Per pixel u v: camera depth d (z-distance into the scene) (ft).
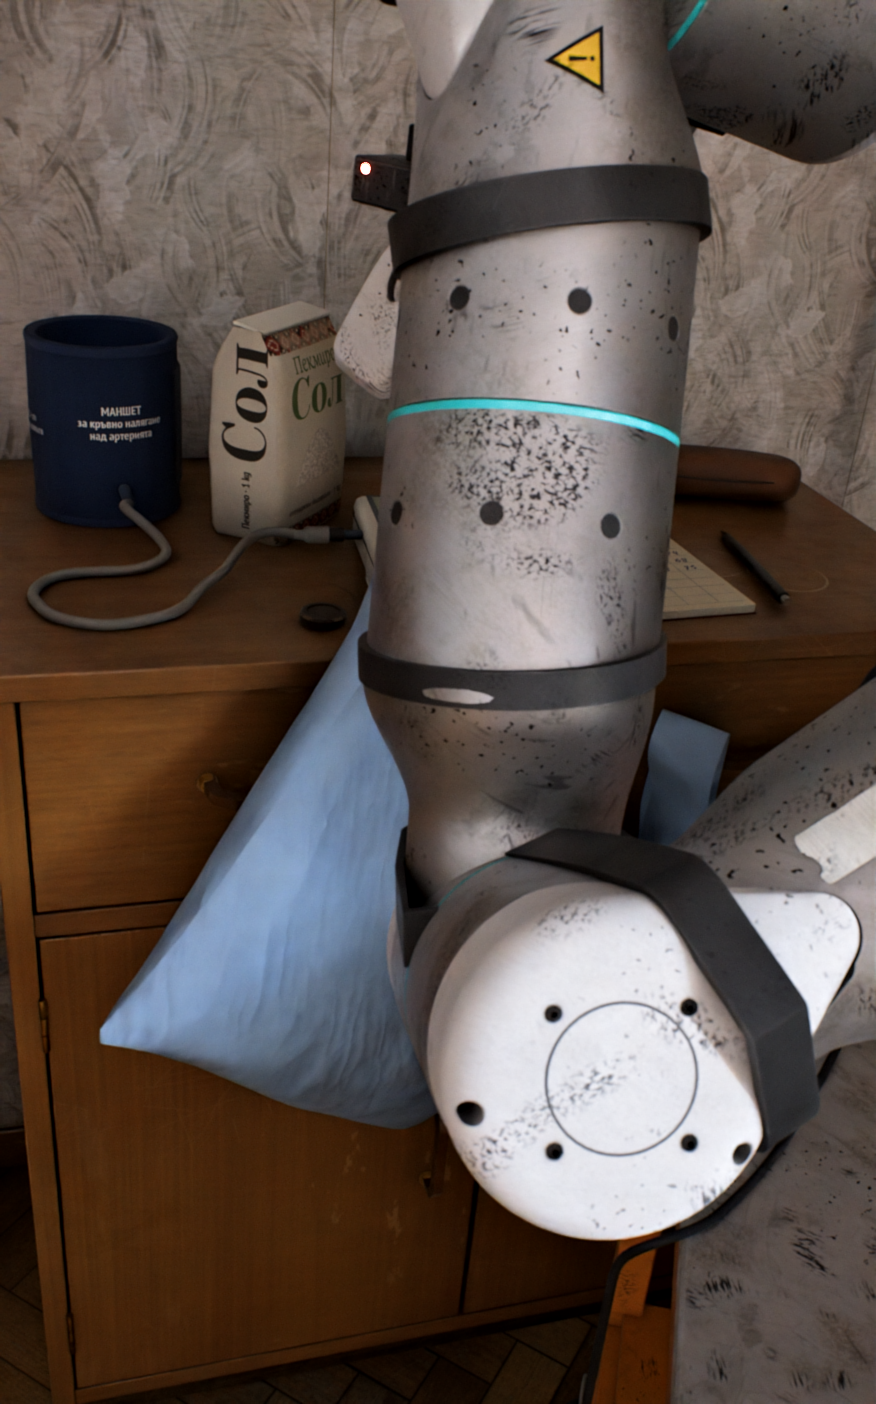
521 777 1.446
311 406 3.017
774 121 1.684
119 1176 3.131
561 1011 1.171
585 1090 1.179
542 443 1.375
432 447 1.417
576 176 1.357
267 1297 3.482
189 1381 3.561
